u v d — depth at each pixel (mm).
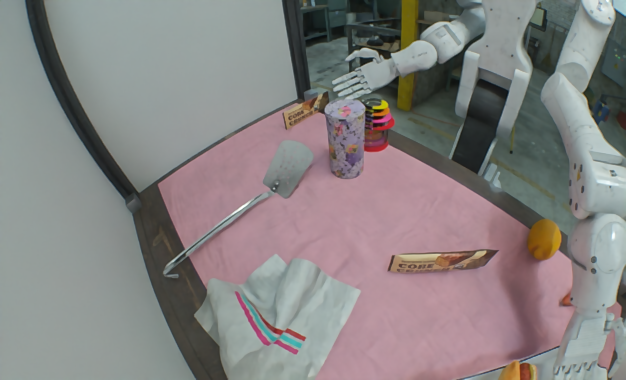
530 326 276
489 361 260
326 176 558
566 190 1371
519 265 355
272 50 670
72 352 100
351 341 321
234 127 739
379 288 374
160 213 532
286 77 768
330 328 332
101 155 437
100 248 277
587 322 149
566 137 246
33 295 88
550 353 200
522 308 301
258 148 660
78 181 294
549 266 337
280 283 345
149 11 356
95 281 214
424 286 365
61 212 202
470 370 259
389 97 2444
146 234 490
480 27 512
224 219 468
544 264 343
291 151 540
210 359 307
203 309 362
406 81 1999
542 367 217
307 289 331
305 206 504
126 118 469
